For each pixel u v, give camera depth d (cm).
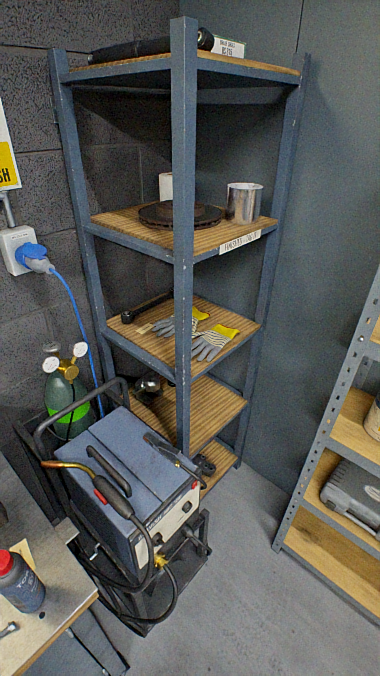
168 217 94.0
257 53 90.4
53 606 58.7
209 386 156.6
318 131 88.8
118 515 81.5
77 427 109.2
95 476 86.9
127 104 100.7
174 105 59.1
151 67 59.1
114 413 109.4
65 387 101.2
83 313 121.4
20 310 102.4
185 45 52.9
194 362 105.9
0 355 103.3
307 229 103.1
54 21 77.3
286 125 87.9
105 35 87.3
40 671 64.0
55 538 68.8
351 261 98.0
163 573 124.9
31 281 101.3
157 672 112.4
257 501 166.2
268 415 153.4
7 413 113.9
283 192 96.8
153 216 94.8
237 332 117.8
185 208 68.8
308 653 116.6
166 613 91.2
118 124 101.3
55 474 100.7
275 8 82.4
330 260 102.3
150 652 117.1
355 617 125.4
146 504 84.0
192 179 66.8
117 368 148.0
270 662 114.6
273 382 142.1
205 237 86.3
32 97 81.0
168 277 149.0
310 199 98.5
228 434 183.2
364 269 96.3
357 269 97.7
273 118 95.4
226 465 170.2
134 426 105.0
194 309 130.4
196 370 102.7
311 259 106.5
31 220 93.8
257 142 102.0
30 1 72.0
